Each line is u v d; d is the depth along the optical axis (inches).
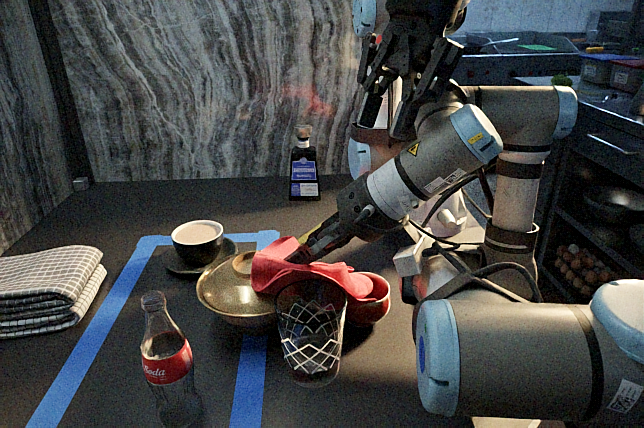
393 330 25.50
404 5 16.98
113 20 40.20
